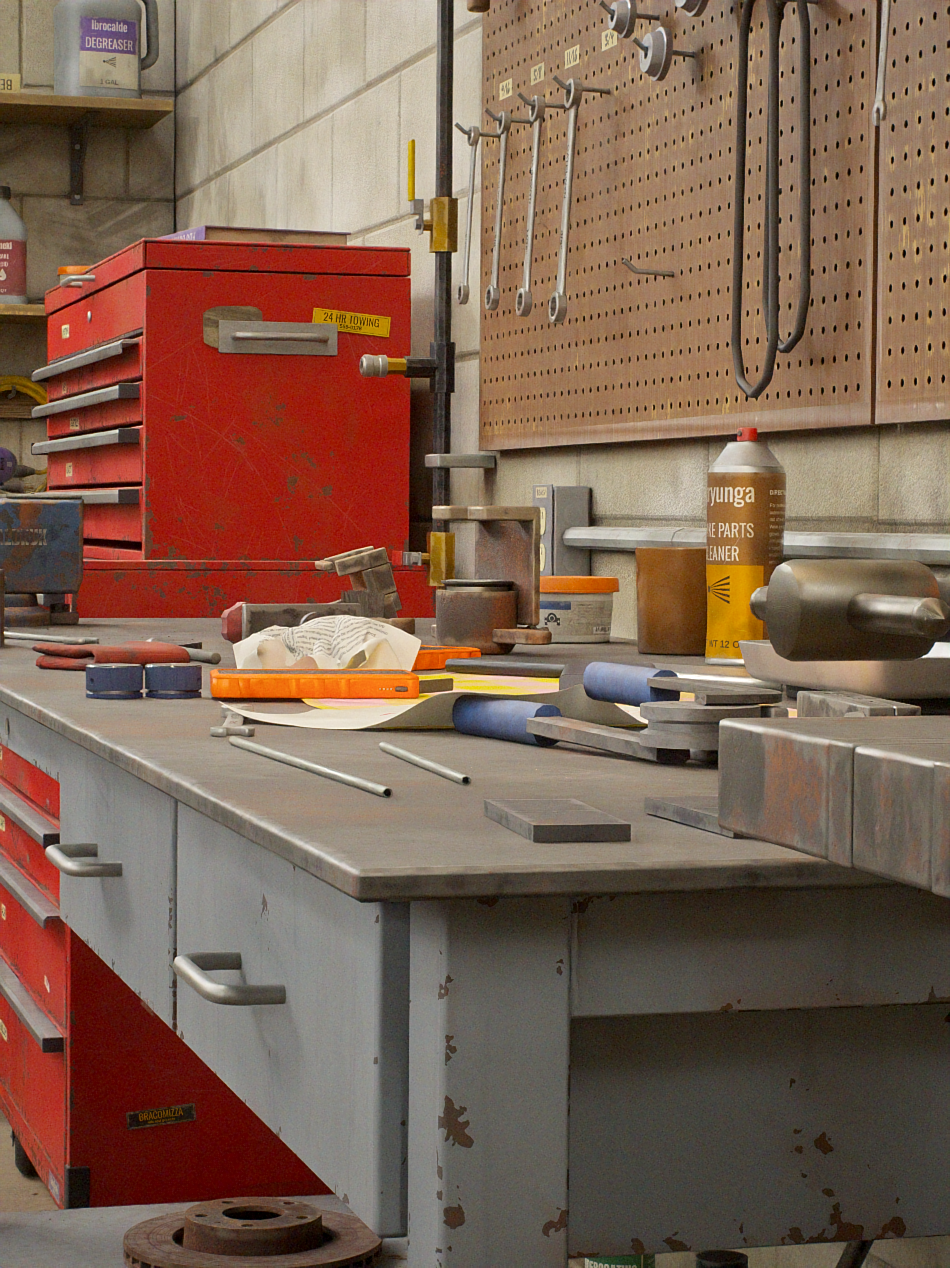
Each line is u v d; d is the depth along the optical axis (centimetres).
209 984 128.2
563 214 301.0
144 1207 339.2
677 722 143.7
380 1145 111.9
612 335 300.9
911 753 67.2
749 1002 109.8
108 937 177.2
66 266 561.1
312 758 148.3
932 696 183.6
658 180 287.0
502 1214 107.1
